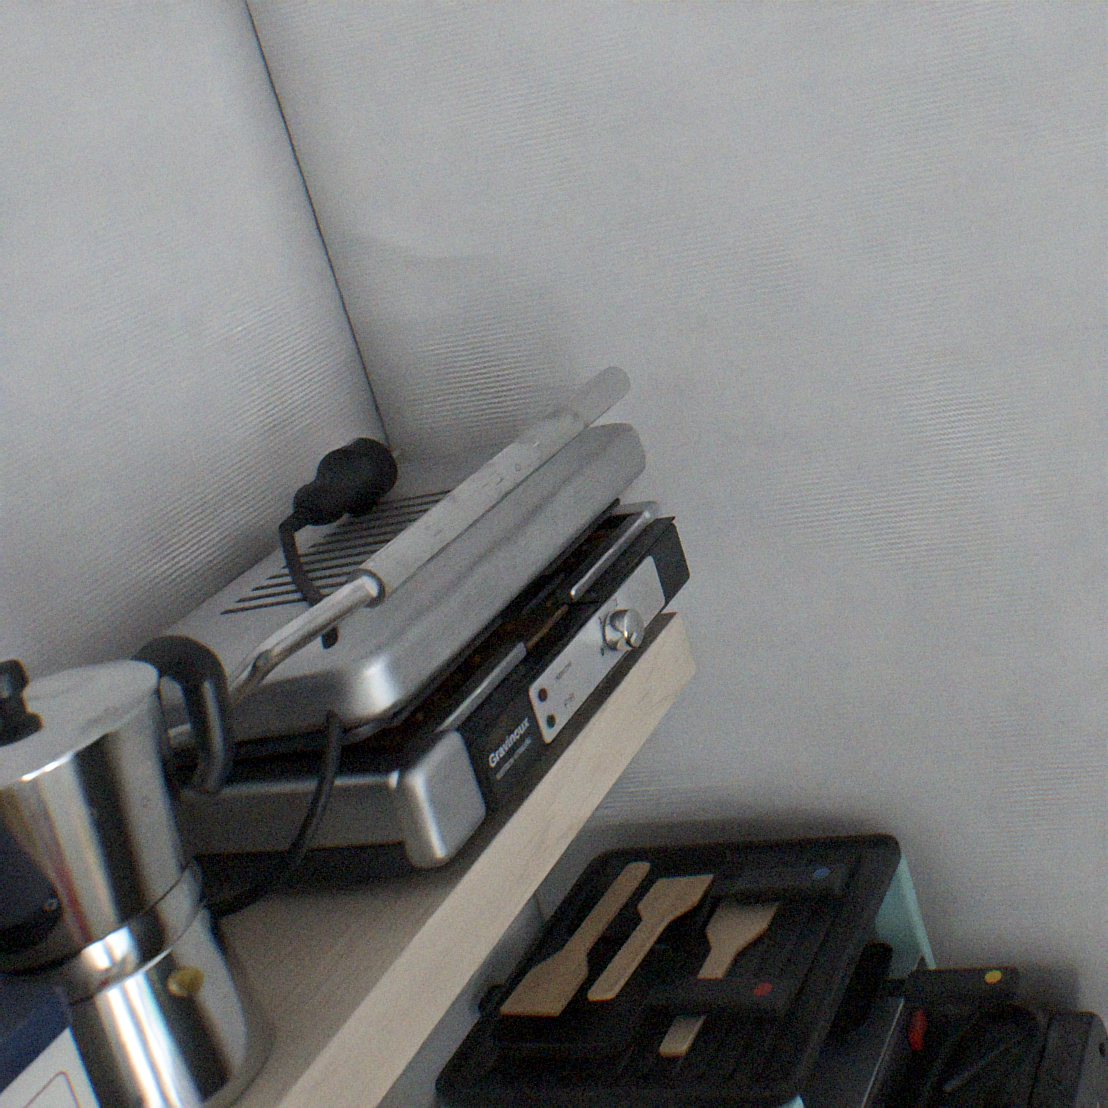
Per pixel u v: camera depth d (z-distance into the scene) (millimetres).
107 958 573
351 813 700
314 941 687
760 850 1027
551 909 1125
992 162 912
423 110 1004
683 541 1026
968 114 909
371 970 656
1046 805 999
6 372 807
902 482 974
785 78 934
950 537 974
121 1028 575
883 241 941
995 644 983
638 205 979
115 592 844
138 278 898
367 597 688
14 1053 516
